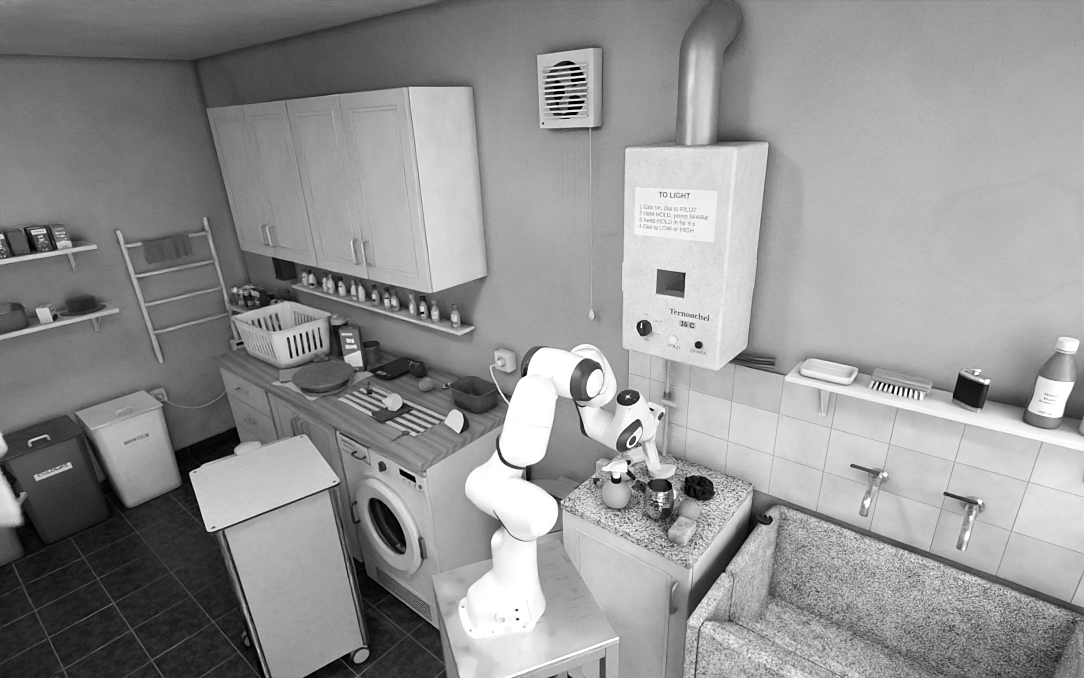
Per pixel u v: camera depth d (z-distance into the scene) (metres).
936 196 1.352
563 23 1.826
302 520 2.038
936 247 1.385
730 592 1.596
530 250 2.232
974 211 1.316
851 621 1.809
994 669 1.575
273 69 2.967
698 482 1.922
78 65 3.086
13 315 2.932
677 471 2.006
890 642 1.747
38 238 2.949
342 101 2.170
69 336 3.317
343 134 2.233
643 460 2.079
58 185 3.132
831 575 1.801
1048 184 1.221
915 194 1.377
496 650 1.376
